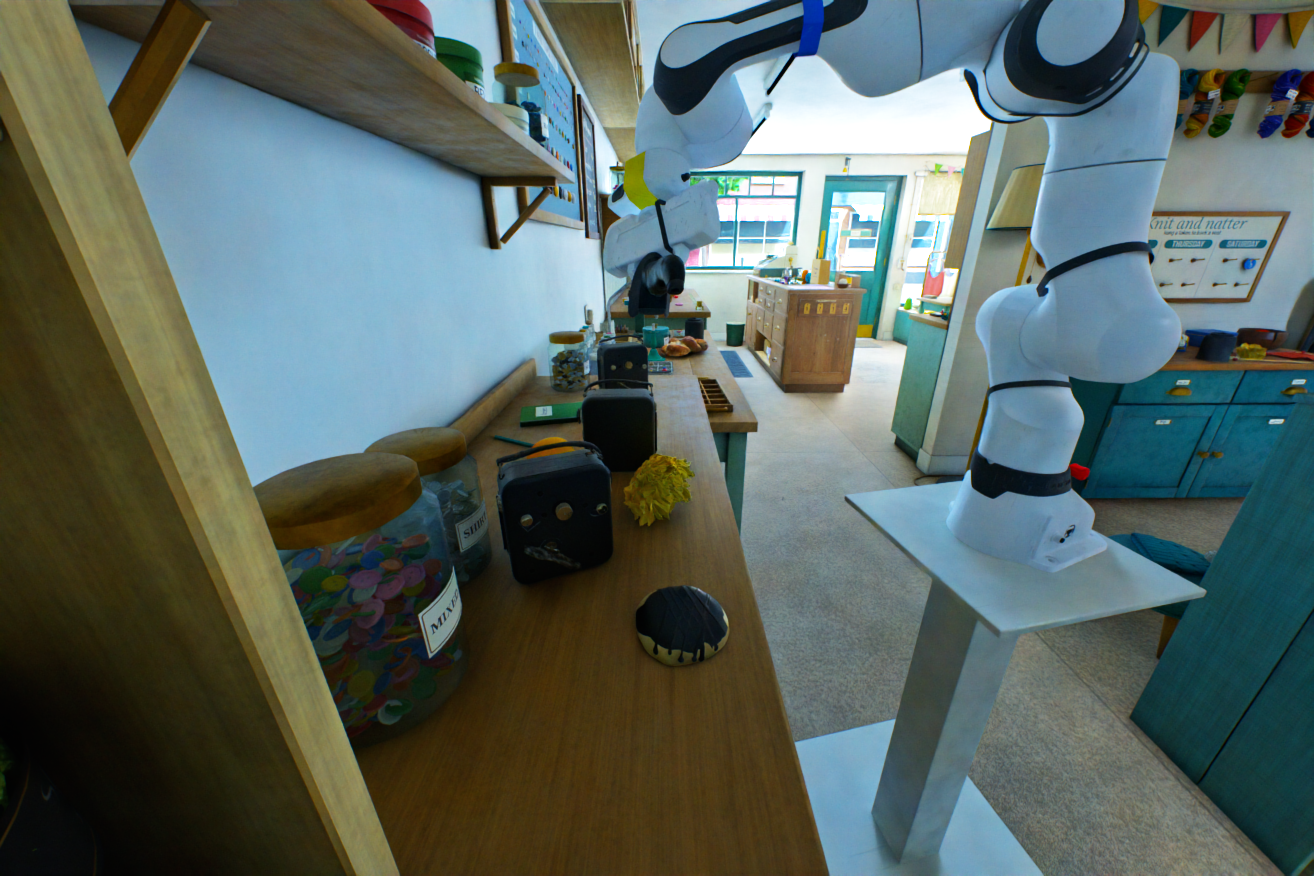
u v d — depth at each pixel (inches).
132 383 3.71
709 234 24.25
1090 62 17.87
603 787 10.88
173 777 5.44
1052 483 25.28
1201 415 81.92
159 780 5.46
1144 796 43.94
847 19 20.42
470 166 29.87
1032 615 22.88
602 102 85.70
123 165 3.63
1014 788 44.59
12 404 3.72
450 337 29.14
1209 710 43.68
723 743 11.84
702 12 87.55
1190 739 45.27
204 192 13.52
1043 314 23.07
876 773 45.41
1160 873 38.54
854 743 48.15
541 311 51.03
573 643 14.83
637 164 26.39
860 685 55.06
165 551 4.26
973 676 31.00
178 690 4.92
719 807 10.49
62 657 4.73
